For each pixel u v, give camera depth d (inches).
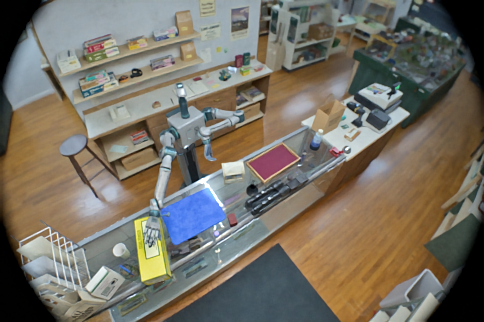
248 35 114.42
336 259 88.03
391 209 103.41
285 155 75.36
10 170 110.97
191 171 95.19
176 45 96.15
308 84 175.17
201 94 101.73
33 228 90.14
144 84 99.44
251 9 105.02
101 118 89.35
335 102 83.46
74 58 67.54
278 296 78.67
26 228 89.58
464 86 195.57
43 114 144.88
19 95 146.24
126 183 109.66
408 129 143.66
